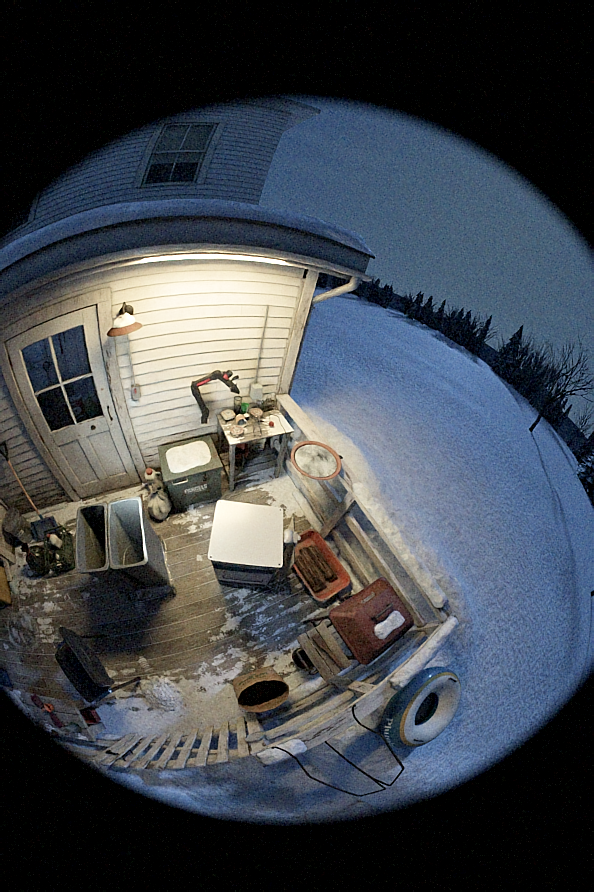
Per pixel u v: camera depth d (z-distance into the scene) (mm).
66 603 1215
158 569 1437
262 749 479
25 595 969
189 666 1300
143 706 846
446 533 2466
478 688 977
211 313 1515
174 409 2011
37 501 1590
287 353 2152
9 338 570
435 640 1007
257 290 1531
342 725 632
